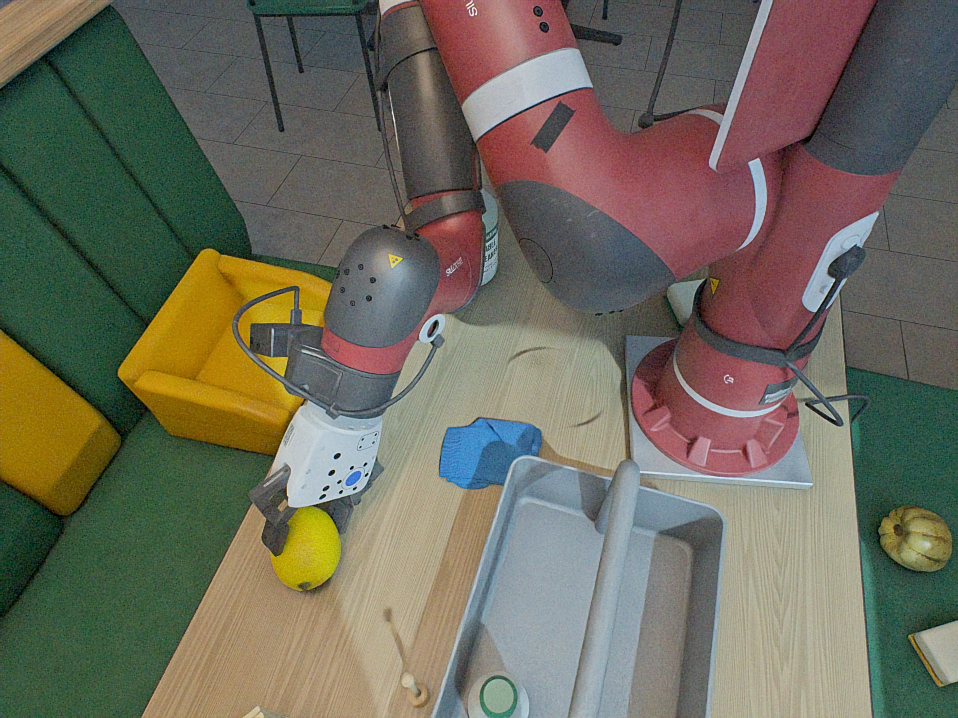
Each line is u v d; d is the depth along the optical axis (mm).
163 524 1042
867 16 399
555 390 837
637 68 2678
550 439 794
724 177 497
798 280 549
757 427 719
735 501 740
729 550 706
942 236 2040
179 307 1072
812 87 425
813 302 564
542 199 482
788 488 748
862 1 385
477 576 603
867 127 434
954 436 1106
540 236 496
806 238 517
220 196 1254
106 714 876
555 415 815
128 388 1097
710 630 578
